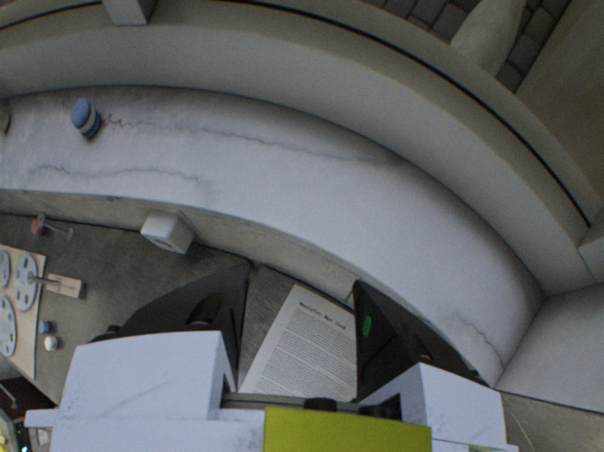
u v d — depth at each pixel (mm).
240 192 146
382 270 171
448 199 105
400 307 61
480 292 148
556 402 104
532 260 99
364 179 118
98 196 145
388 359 56
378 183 117
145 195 147
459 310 168
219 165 126
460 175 79
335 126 88
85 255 289
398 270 167
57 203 165
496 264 124
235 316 53
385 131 76
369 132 82
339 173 119
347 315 312
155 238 212
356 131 86
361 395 75
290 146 108
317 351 350
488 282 139
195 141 108
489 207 88
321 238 166
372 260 168
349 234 158
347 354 343
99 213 200
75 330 383
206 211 164
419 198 115
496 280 134
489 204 85
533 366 135
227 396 53
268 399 54
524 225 78
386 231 146
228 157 120
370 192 125
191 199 152
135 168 124
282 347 357
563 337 99
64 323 376
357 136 90
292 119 88
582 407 79
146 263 302
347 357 345
